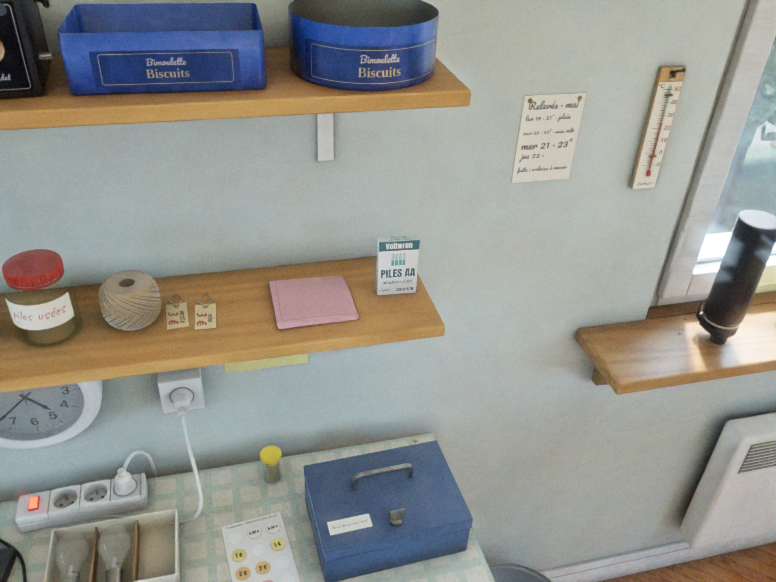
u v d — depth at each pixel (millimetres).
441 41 990
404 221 1145
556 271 1289
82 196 988
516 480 1625
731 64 1162
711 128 1225
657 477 1765
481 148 1103
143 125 953
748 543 2075
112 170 978
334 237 1129
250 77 776
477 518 1672
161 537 1188
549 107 1090
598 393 1519
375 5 912
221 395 1259
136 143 965
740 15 1084
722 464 1674
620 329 1387
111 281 967
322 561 1126
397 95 797
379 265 1040
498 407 1464
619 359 1309
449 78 850
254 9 856
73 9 802
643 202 1247
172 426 1272
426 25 791
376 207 1117
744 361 1319
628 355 1320
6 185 953
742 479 1689
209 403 1262
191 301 1040
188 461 1331
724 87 1184
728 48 1112
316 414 1344
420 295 1076
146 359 928
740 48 1139
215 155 1002
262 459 1258
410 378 1352
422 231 1165
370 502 1162
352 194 1093
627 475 1727
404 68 796
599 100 1107
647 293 1381
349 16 919
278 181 1050
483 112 1069
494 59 1025
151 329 981
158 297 984
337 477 1202
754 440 1605
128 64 741
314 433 1372
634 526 1873
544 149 1132
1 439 1140
